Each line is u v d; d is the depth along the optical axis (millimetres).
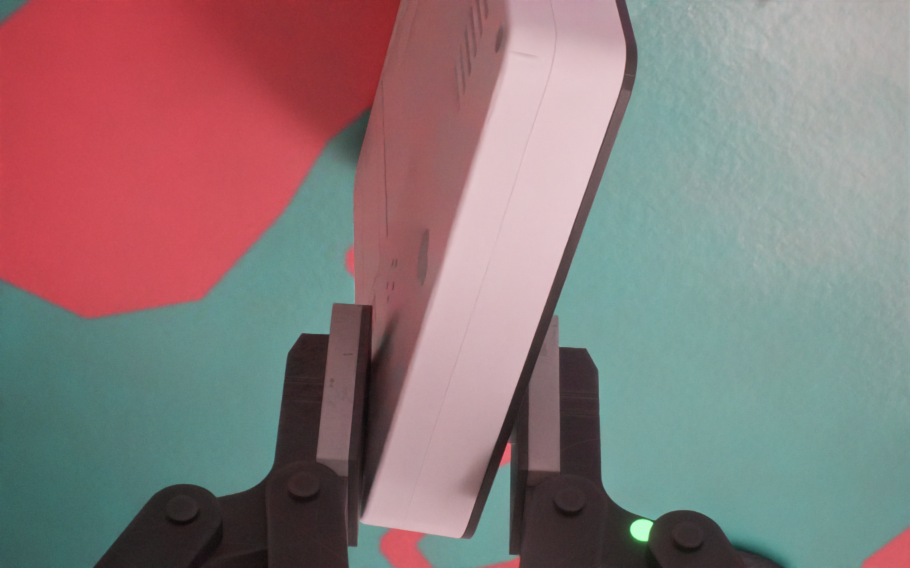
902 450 468
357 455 304
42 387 442
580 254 428
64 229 416
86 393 444
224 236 420
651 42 397
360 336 322
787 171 417
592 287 433
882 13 395
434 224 303
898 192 422
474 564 483
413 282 312
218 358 440
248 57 394
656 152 413
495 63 276
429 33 343
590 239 425
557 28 274
